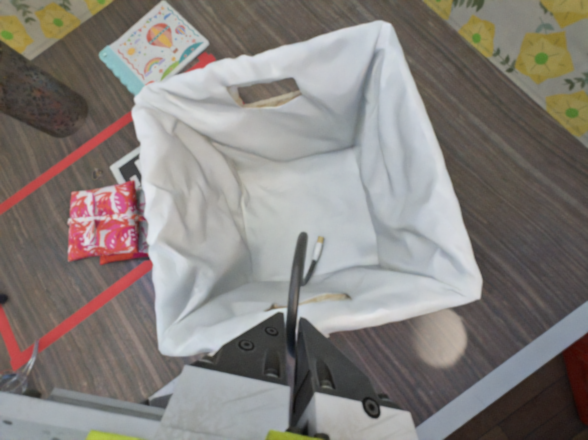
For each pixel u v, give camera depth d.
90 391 0.421
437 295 0.193
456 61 0.444
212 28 0.518
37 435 0.086
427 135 0.215
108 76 0.528
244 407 0.094
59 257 0.470
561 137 0.402
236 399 0.095
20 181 0.509
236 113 0.304
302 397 0.123
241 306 0.265
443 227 0.203
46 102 0.447
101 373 0.424
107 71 0.531
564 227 0.379
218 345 0.205
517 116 0.416
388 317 0.192
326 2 0.496
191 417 0.087
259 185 0.427
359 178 0.403
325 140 0.387
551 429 0.992
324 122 0.347
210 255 0.276
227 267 0.290
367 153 0.332
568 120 0.394
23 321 0.456
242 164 0.398
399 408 0.113
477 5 0.402
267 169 0.418
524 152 0.405
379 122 0.268
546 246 0.378
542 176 0.395
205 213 0.306
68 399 0.094
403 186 0.262
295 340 0.168
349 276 0.287
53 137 0.518
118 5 0.558
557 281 0.368
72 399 0.095
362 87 0.280
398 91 0.238
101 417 0.088
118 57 0.524
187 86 0.262
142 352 0.422
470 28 0.432
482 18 0.407
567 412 0.995
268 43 0.496
